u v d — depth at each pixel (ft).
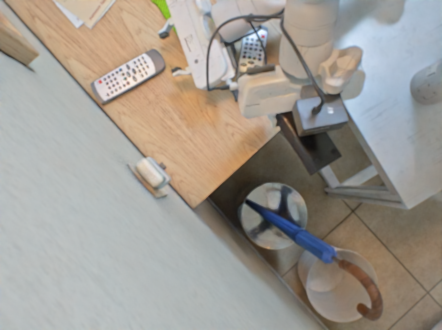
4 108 1.040
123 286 0.808
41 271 0.595
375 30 3.216
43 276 0.590
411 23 3.217
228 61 2.499
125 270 0.884
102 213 1.058
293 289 5.436
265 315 2.039
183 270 1.322
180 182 2.880
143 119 2.900
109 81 2.840
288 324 2.534
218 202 5.489
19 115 1.104
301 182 5.495
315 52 1.762
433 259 5.444
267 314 2.120
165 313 0.889
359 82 2.036
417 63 3.203
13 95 1.209
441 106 3.188
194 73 2.559
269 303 2.537
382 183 5.490
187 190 2.877
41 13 2.935
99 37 2.926
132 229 1.183
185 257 1.500
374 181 5.491
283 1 2.270
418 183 3.164
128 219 1.231
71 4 2.925
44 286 0.572
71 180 1.051
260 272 3.701
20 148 0.915
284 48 1.826
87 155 1.426
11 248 0.575
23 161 0.870
